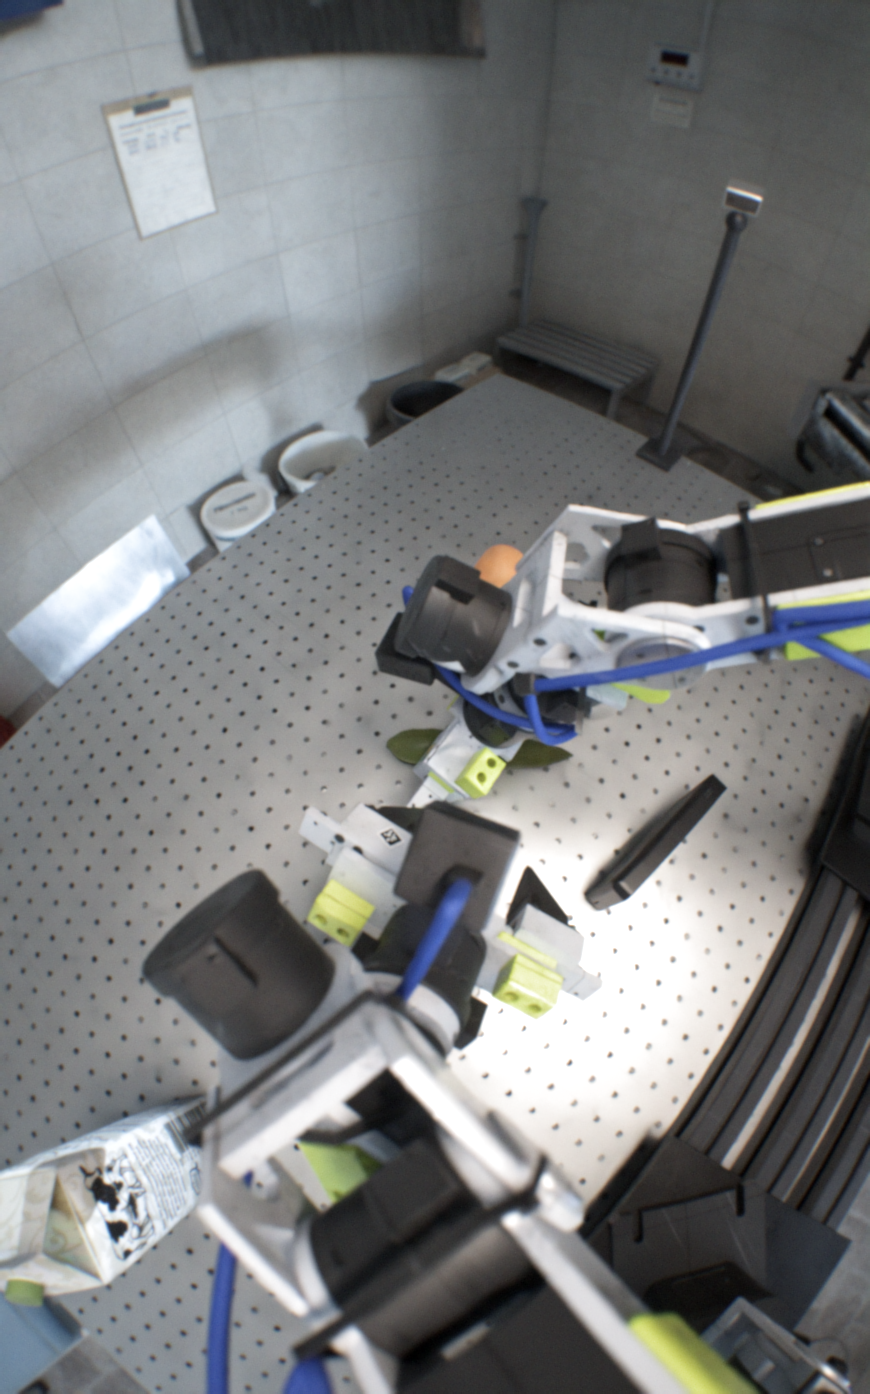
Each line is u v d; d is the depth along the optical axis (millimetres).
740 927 428
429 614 277
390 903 276
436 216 1409
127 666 557
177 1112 300
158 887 443
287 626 582
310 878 453
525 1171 107
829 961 372
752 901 439
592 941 428
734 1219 265
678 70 924
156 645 571
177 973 143
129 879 444
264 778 497
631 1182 324
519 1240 94
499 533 656
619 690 302
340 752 511
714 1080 352
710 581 239
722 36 780
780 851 461
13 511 1039
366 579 614
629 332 1913
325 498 686
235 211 962
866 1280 635
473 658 295
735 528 230
